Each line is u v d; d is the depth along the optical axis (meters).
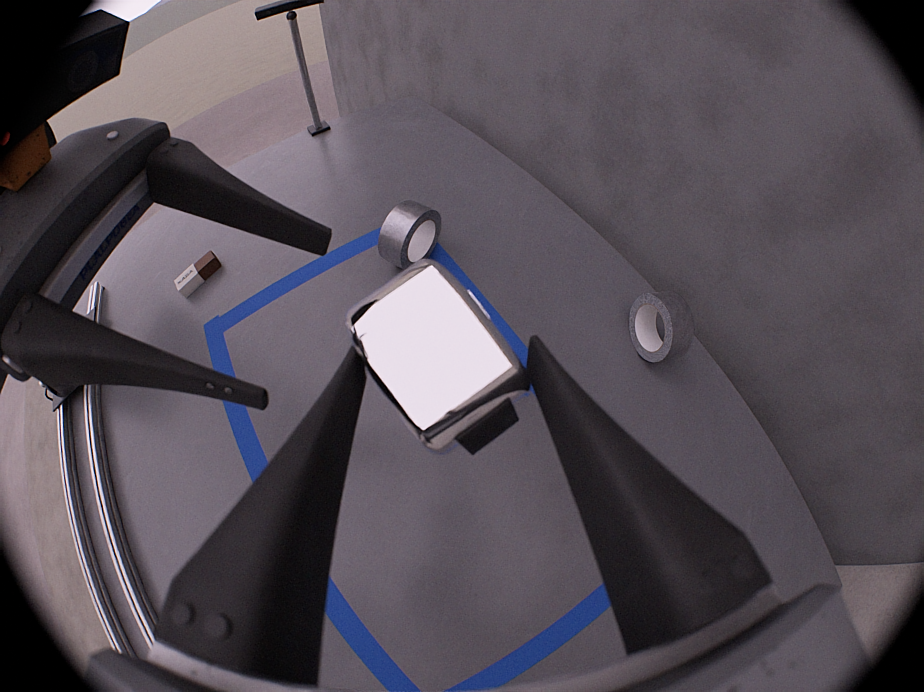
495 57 0.621
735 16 0.205
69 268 0.058
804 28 0.137
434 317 0.105
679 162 0.456
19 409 0.903
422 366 0.101
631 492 0.055
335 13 1.011
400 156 0.702
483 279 0.554
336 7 0.967
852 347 0.307
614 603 0.052
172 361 0.071
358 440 0.427
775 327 0.445
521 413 0.460
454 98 0.850
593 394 0.479
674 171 0.476
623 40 0.375
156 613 0.255
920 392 0.190
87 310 0.469
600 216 0.700
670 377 0.500
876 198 0.187
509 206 0.641
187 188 0.098
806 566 0.342
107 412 0.383
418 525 0.386
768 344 0.473
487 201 0.643
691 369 0.510
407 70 0.932
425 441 0.100
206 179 0.098
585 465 0.072
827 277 0.314
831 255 0.293
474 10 0.548
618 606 0.050
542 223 0.626
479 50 0.640
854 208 0.226
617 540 0.054
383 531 0.378
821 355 0.371
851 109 0.156
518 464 0.429
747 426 0.468
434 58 0.785
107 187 0.068
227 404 0.427
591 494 0.068
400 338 0.103
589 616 0.338
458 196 0.644
